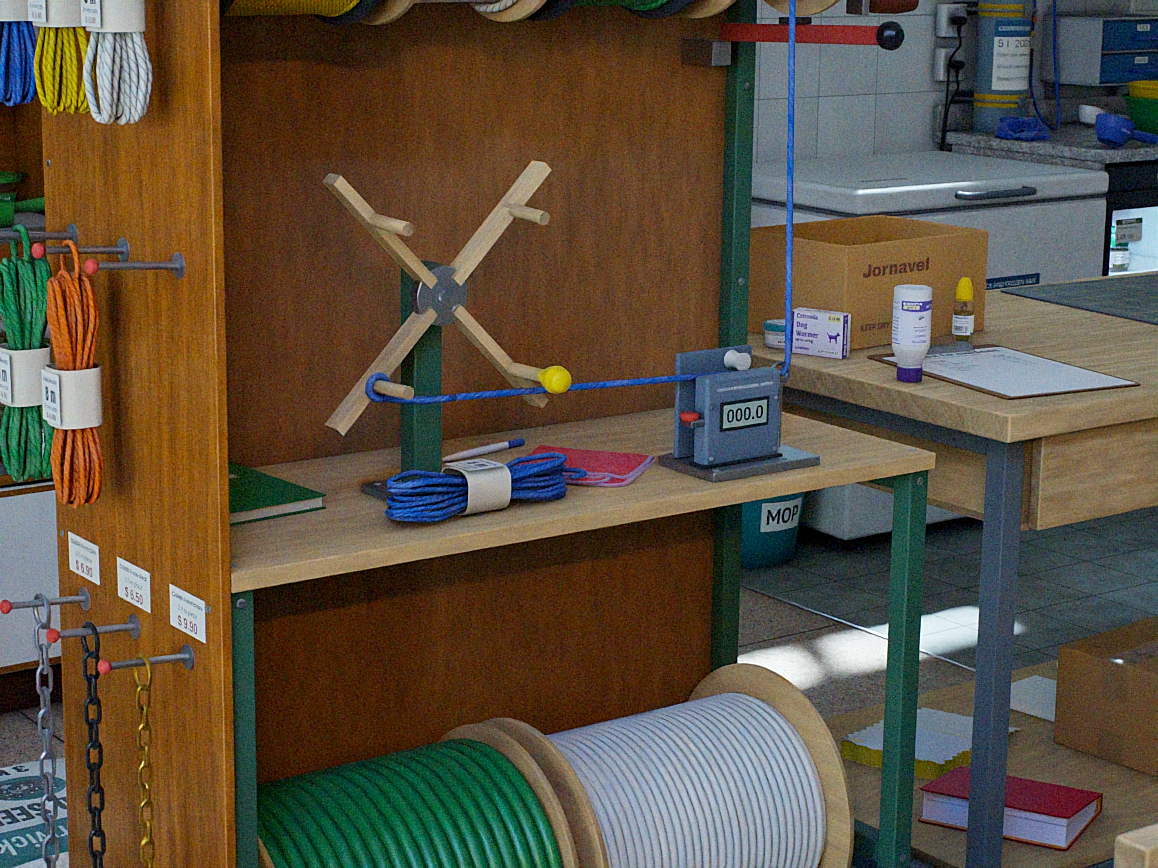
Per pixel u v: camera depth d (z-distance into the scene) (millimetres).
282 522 2440
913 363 3100
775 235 3394
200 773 2330
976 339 3428
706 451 2647
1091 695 3609
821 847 2896
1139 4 6640
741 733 2881
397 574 2820
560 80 2829
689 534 3085
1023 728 3742
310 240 2664
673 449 2794
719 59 2887
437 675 2883
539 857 2621
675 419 2683
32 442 2417
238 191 2598
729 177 2998
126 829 2493
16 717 4315
